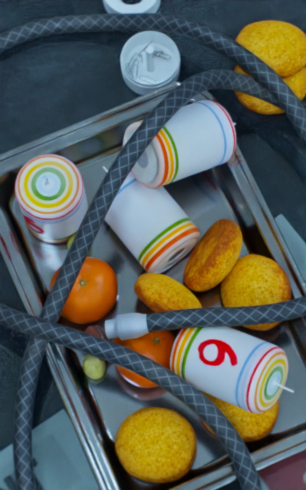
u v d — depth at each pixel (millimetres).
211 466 1057
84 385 1075
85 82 1160
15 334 1100
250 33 1116
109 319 1092
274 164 1139
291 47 1105
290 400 1073
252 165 1139
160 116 1022
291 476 1067
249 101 1128
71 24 1148
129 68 1149
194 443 1049
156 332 1052
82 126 1099
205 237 1089
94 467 1021
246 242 1108
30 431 1044
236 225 1070
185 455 1041
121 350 1009
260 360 996
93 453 1028
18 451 1040
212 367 1010
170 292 1041
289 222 1125
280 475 1067
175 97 1031
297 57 1105
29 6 1180
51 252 1107
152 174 1045
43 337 1018
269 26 1118
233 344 1010
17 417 1040
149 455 1037
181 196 1120
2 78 1162
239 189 1089
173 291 1043
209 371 1011
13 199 1119
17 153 1093
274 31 1112
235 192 1099
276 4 1180
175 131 1040
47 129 1149
